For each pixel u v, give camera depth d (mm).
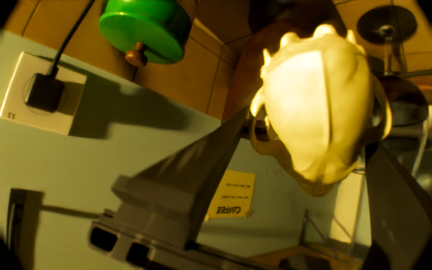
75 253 264
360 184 909
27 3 206
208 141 88
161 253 80
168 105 356
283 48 89
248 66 236
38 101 209
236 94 235
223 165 98
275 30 234
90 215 279
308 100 75
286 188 635
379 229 95
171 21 208
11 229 187
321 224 859
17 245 211
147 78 322
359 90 73
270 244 592
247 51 251
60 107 244
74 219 264
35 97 207
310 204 764
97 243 81
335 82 70
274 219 598
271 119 96
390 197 92
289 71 77
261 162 542
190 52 373
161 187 65
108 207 296
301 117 80
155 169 70
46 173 242
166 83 344
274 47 225
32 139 231
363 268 99
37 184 235
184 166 74
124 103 307
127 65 300
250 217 521
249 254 527
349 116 75
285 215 640
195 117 395
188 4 222
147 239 79
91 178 279
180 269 77
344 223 910
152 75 327
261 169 544
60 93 226
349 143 85
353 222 884
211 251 78
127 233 79
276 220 606
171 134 362
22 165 223
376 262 91
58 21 235
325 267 66
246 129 303
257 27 276
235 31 374
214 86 415
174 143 367
